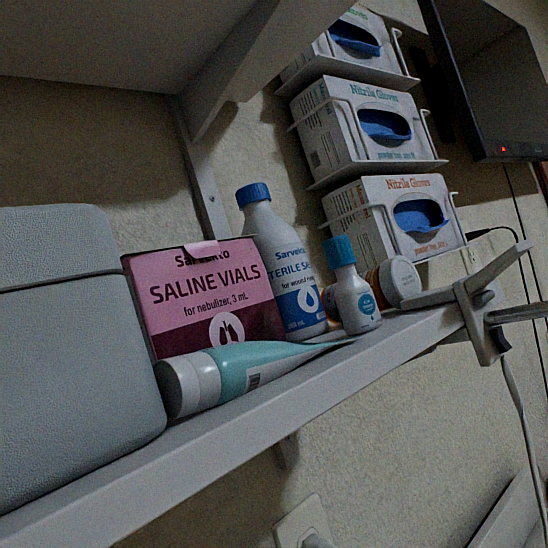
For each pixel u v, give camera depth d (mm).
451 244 671
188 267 306
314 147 593
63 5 319
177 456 157
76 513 133
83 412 161
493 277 317
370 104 627
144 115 467
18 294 157
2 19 315
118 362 174
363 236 564
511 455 793
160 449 164
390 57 719
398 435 604
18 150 375
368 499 537
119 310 180
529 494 724
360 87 620
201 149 490
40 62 369
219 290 318
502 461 767
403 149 657
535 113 1066
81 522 133
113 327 176
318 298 400
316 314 390
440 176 710
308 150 602
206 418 193
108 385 170
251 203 407
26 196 370
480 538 614
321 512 479
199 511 397
